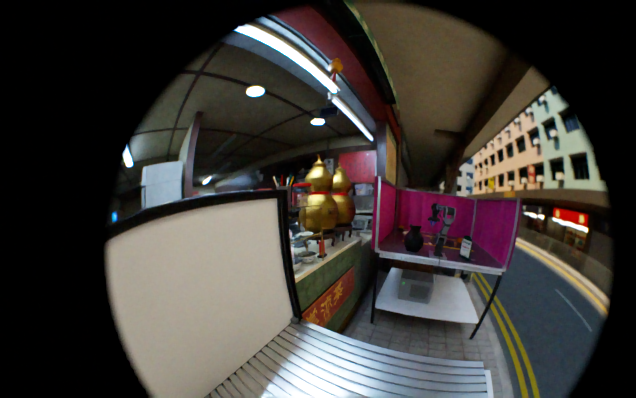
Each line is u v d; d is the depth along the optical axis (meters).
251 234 0.434
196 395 0.147
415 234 1.292
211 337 0.287
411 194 2.184
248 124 1.394
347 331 1.536
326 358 0.503
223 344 0.325
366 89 0.823
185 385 0.128
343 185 1.354
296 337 0.595
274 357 0.464
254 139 1.980
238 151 2.300
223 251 0.344
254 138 1.922
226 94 0.580
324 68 0.532
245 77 0.485
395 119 1.622
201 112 0.598
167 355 0.117
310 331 0.632
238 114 1.046
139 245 0.089
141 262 0.096
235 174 3.865
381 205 1.416
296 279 0.804
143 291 0.095
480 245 1.644
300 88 0.934
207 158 1.969
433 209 1.310
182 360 0.162
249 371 0.369
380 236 1.618
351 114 1.231
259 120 1.391
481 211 1.690
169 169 0.602
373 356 0.523
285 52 0.264
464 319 1.326
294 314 0.678
